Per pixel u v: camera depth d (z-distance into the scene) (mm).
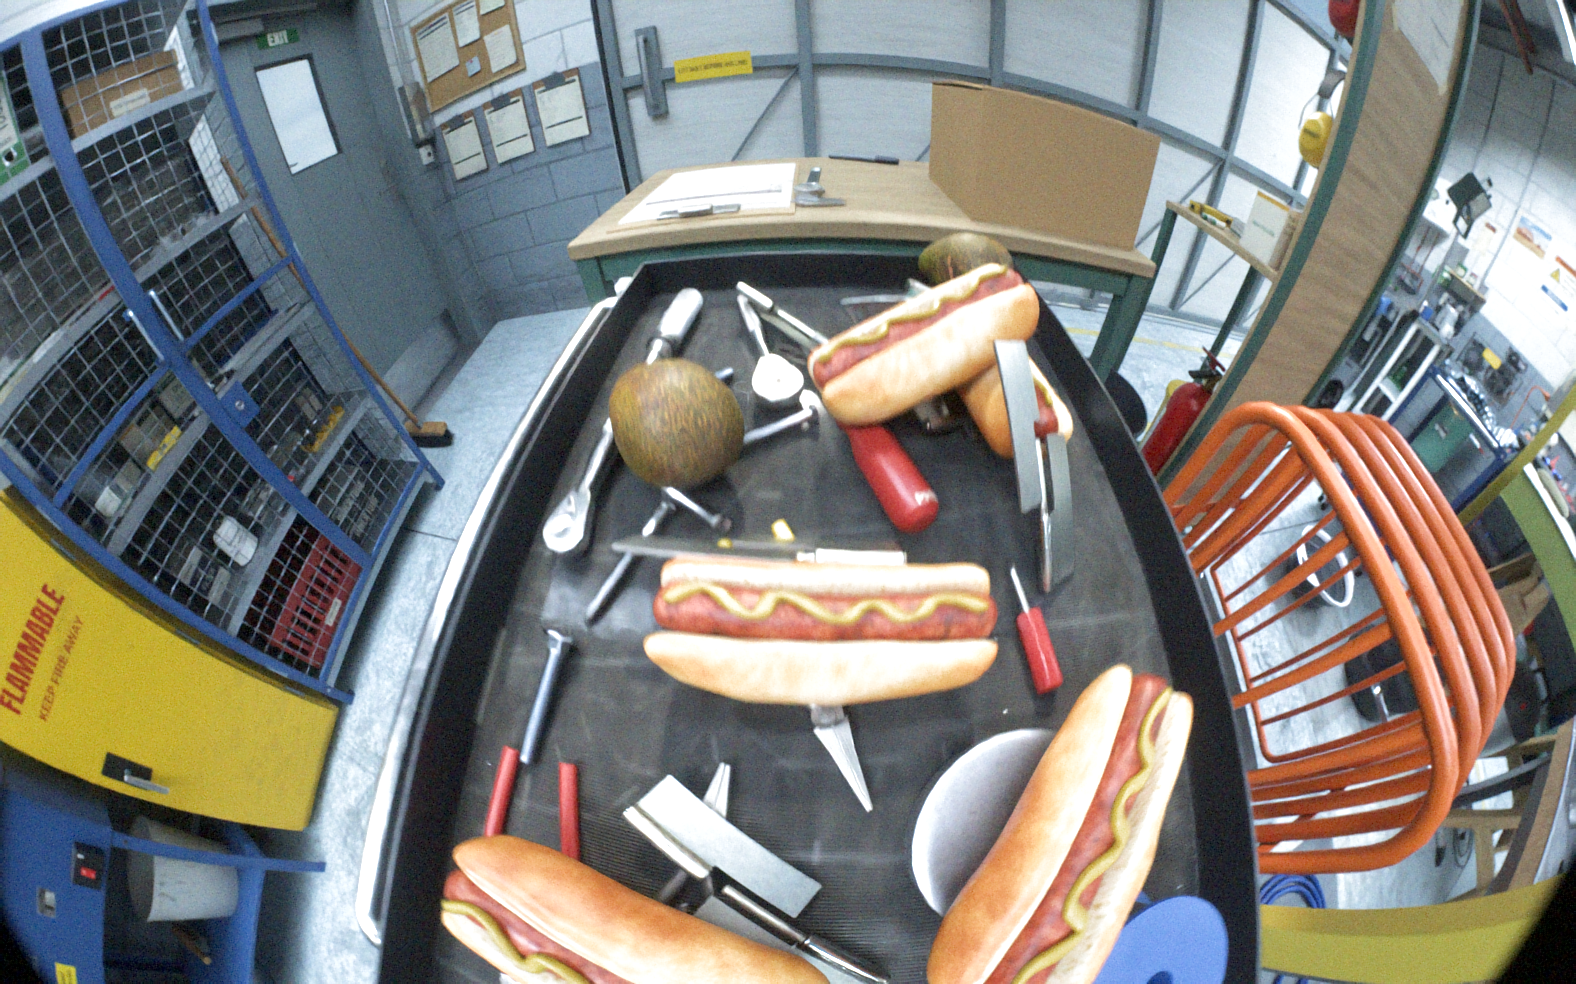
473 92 1172
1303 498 855
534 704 167
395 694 758
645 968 59
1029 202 399
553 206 1649
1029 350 350
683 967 61
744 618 159
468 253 1785
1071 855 72
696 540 247
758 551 199
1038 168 365
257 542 557
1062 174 362
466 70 1077
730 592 170
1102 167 339
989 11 920
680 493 259
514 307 2070
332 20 544
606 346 360
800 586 174
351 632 783
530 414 295
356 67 778
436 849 103
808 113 1345
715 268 434
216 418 410
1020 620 184
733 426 236
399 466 1218
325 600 815
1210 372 610
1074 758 99
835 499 260
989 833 108
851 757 153
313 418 908
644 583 229
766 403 303
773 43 1158
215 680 305
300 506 660
